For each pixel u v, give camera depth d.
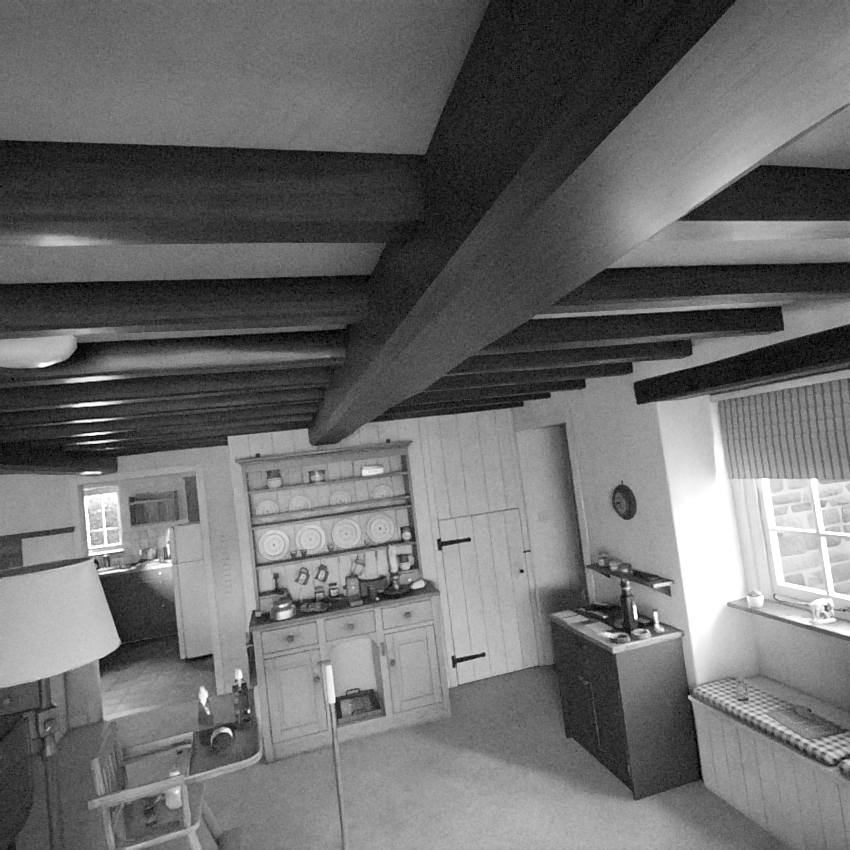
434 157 0.687
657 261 1.371
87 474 4.319
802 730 2.237
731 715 2.507
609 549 3.413
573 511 4.622
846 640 2.253
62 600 1.541
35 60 0.523
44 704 1.603
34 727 3.959
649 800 2.676
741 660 2.854
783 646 2.722
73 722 4.385
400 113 0.668
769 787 2.340
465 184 0.597
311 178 0.718
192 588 5.775
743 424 2.755
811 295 1.559
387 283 1.006
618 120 0.372
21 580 1.498
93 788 3.422
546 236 0.559
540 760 3.131
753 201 0.912
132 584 6.755
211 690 4.827
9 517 4.403
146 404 2.351
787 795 2.255
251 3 0.489
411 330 0.931
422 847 2.543
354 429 2.996
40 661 1.465
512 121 0.478
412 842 2.585
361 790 3.052
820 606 2.413
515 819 2.657
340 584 4.105
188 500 6.357
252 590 3.949
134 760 2.205
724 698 2.581
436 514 4.356
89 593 1.620
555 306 1.340
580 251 0.620
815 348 1.985
